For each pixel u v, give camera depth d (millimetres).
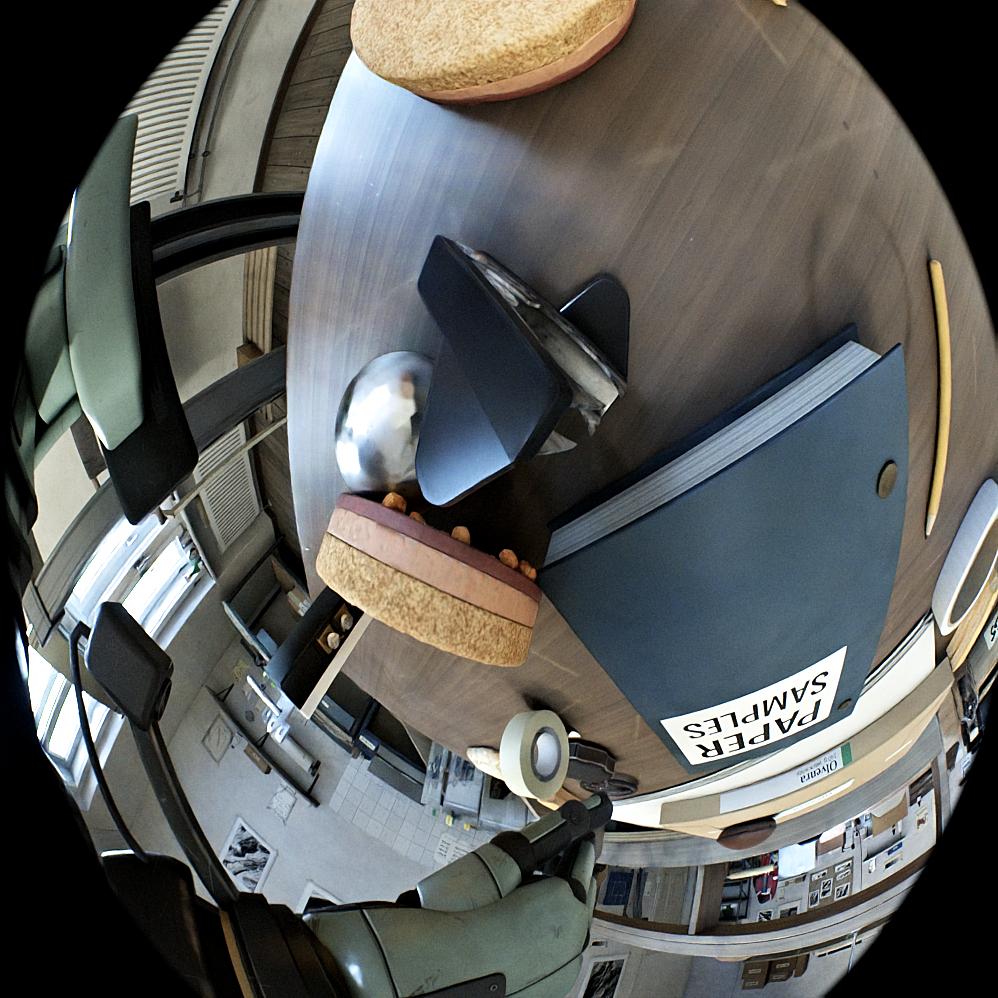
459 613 66
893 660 61
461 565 68
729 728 106
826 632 61
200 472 1226
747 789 178
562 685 168
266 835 1237
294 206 396
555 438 54
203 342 879
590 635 98
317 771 1909
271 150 618
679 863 430
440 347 55
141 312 135
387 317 90
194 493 850
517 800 573
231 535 1747
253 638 1739
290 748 1769
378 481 69
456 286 51
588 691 164
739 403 65
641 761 206
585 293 67
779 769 154
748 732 104
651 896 2124
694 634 82
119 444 140
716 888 325
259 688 98
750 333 56
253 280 867
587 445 91
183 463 261
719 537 64
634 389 78
